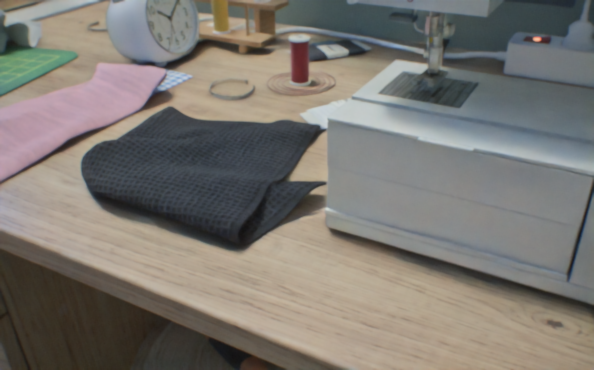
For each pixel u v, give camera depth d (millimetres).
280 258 414
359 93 429
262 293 383
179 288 388
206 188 458
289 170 514
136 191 454
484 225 374
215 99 672
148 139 508
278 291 384
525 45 699
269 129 569
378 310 367
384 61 776
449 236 391
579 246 346
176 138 550
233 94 685
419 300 374
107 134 596
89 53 829
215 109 647
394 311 366
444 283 388
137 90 651
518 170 346
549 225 353
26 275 623
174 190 453
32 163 538
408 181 387
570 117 386
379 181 398
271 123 586
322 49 797
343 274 398
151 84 651
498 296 376
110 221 459
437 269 401
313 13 931
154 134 559
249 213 434
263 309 369
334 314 364
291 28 899
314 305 372
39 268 637
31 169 535
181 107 654
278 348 350
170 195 447
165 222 456
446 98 418
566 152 345
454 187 372
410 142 373
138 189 455
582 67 679
